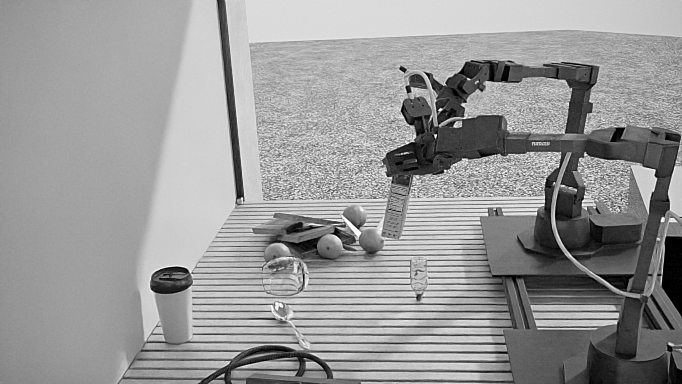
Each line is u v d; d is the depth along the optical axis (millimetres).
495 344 1571
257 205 2444
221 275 1950
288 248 2068
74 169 1323
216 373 1476
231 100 2370
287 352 1530
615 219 1908
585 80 1758
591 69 1760
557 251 1851
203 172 2101
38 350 1190
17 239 1134
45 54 1227
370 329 1647
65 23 1298
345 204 2411
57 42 1269
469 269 1909
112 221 1481
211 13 2207
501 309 1703
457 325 1645
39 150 1203
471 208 2326
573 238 1855
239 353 1558
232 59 2973
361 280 1880
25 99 1163
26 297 1157
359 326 1667
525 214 2250
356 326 1667
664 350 1270
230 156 2399
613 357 1260
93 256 1393
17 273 1132
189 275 1605
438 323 1657
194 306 1793
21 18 1155
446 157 1319
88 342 1367
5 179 1104
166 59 1810
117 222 1505
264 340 1625
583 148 1212
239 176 2450
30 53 1180
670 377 1319
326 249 1981
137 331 1600
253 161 3337
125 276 1541
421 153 1401
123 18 1552
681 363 1281
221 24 2295
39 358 1193
